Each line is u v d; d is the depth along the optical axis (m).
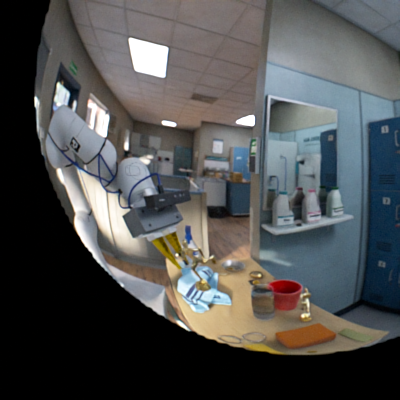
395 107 1.997
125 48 2.302
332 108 1.502
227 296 0.442
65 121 0.234
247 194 4.669
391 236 1.228
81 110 2.292
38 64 0.617
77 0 1.174
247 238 3.058
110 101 4.191
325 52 1.625
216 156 7.132
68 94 1.869
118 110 5.207
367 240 1.381
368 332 0.241
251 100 4.538
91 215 0.272
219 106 5.137
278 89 1.279
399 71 2.314
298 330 0.271
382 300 1.006
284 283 0.519
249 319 0.337
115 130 5.005
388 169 1.431
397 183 1.338
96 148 0.284
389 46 2.326
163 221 0.324
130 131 7.810
